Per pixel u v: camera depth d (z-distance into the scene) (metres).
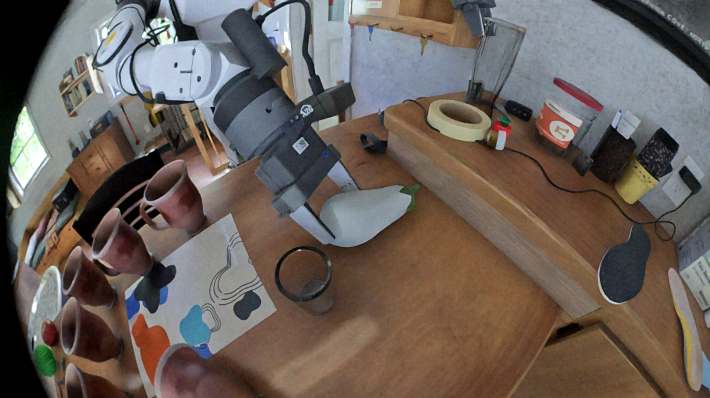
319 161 0.252
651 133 0.285
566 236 0.254
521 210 0.271
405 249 0.340
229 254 0.282
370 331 0.259
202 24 0.248
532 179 0.317
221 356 0.193
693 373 0.104
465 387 0.226
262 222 0.329
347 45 0.846
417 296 0.297
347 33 0.800
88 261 0.104
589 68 0.330
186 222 0.248
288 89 1.518
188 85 0.127
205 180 1.486
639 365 0.192
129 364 0.113
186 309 0.212
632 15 0.163
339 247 0.325
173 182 0.245
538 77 0.437
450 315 0.285
